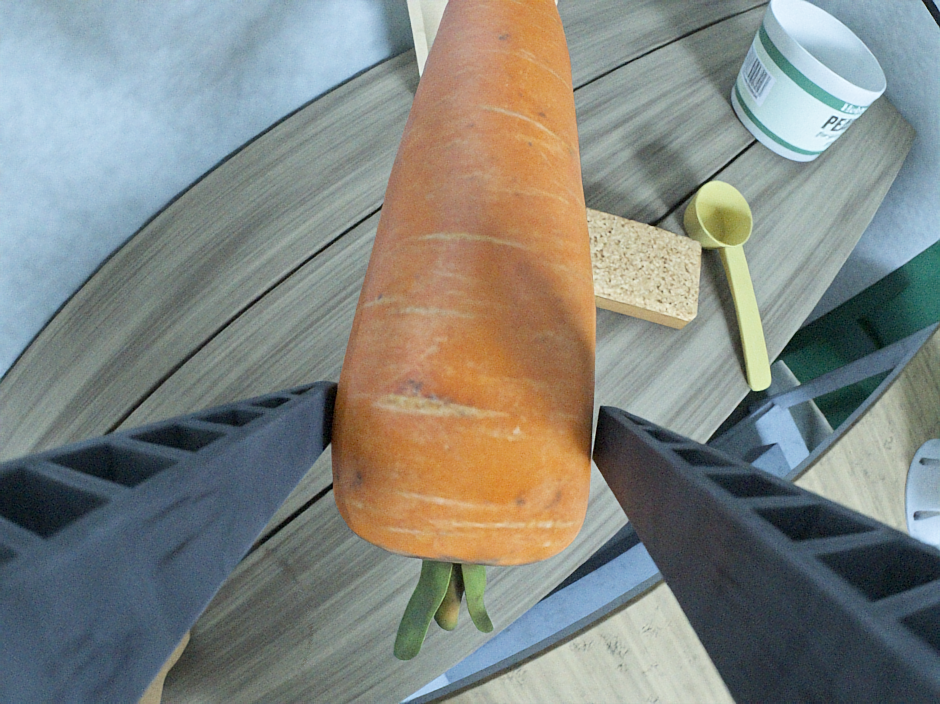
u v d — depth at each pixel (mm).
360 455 90
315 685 267
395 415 87
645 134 392
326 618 282
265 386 324
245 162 378
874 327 819
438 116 106
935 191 469
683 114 402
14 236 255
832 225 374
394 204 107
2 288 273
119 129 277
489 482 84
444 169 100
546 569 294
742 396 327
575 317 99
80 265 339
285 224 359
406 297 93
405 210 102
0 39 138
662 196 373
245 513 61
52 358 325
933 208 489
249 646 272
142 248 355
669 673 392
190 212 364
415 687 270
